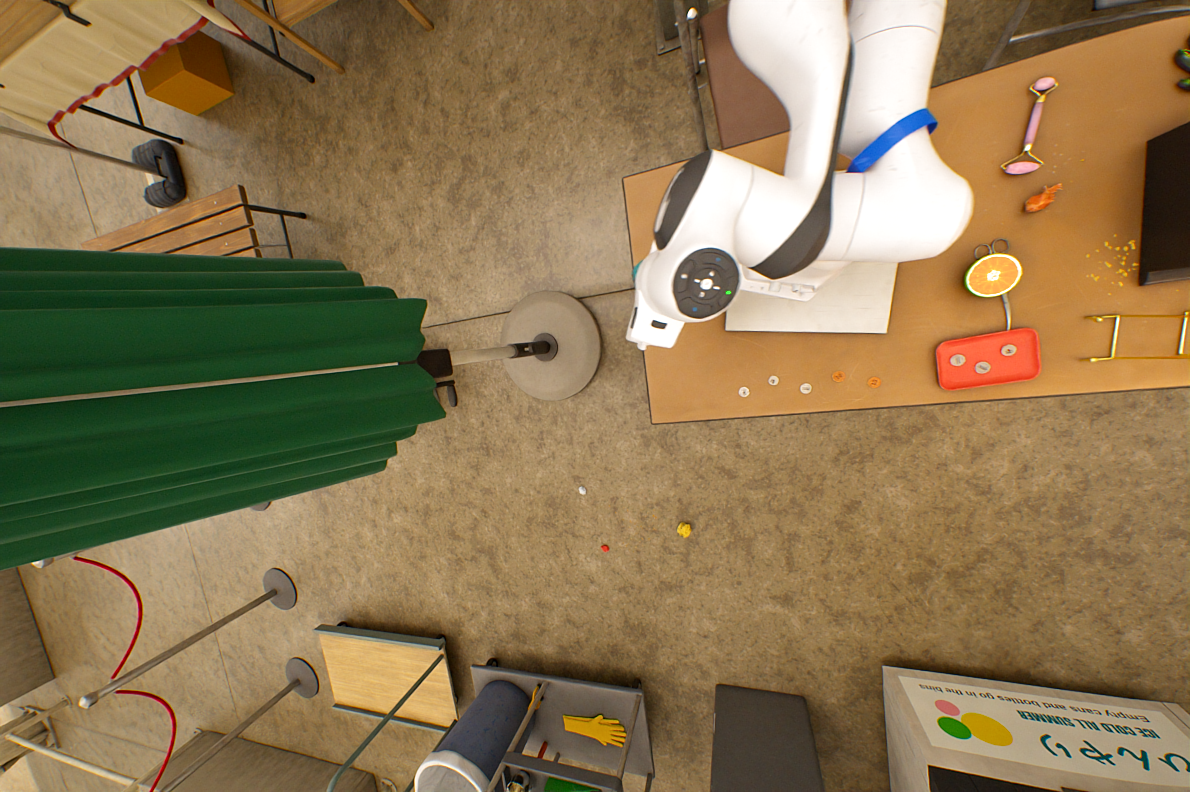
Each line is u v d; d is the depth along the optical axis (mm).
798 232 448
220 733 3443
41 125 2020
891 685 1526
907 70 518
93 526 522
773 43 461
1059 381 819
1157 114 722
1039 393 831
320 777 2920
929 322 865
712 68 1130
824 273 753
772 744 1615
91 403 450
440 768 1918
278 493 731
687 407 1057
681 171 452
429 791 1844
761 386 991
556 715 2088
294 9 1685
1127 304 772
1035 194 784
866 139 555
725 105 1134
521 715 2030
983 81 780
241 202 1804
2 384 395
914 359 885
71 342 435
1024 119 772
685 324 1023
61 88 1849
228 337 554
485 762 1772
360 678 2571
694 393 1045
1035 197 771
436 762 1735
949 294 847
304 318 631
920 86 524
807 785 1464
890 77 521
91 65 1745
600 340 1788
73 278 498
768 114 1107
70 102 1928
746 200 438
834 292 899
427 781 1855
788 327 939
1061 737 1296
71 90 1866
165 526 592
